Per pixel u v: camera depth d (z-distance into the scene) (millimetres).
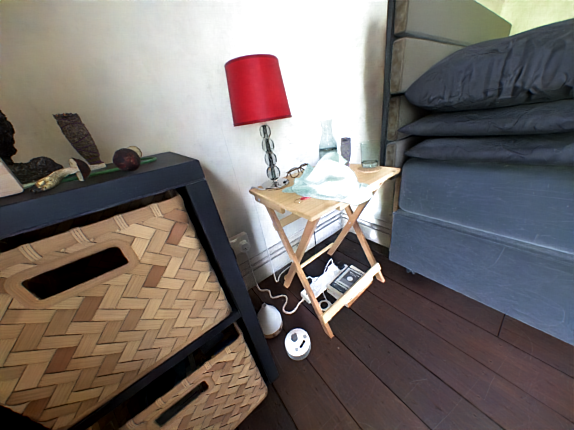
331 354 706
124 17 519
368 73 893
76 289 275
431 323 751
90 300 289
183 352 410
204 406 447
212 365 426
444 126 571
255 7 704
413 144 826
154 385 562
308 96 954
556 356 609
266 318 756
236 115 569
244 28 701
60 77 482
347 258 1143
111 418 434
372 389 603
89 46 496
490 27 1018
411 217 805
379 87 880
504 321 719
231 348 444
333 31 939
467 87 471
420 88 528
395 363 654
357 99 982
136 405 535
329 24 915
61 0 453
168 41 586
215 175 782
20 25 429
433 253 784
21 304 247
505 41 430
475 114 535
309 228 599
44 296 417
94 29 494
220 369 444
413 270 892
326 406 584
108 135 562
